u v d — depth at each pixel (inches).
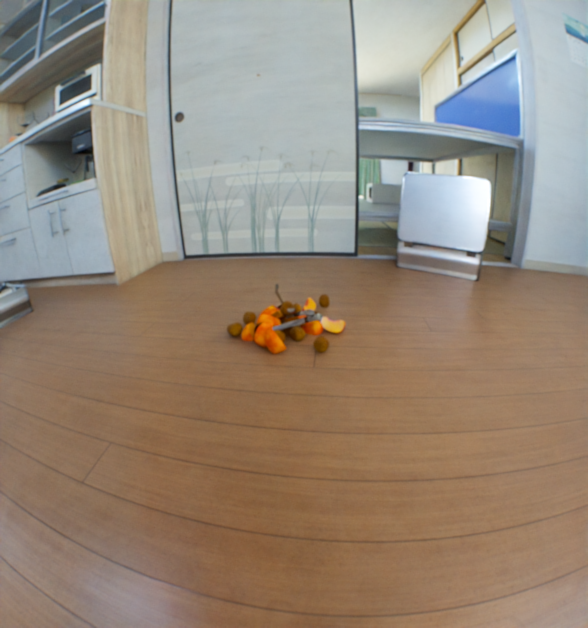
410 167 204.19
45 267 48.55
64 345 28.16
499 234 79.54
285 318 30.19
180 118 50.29
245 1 37.13
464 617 6.60
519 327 28.68
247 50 42.63
